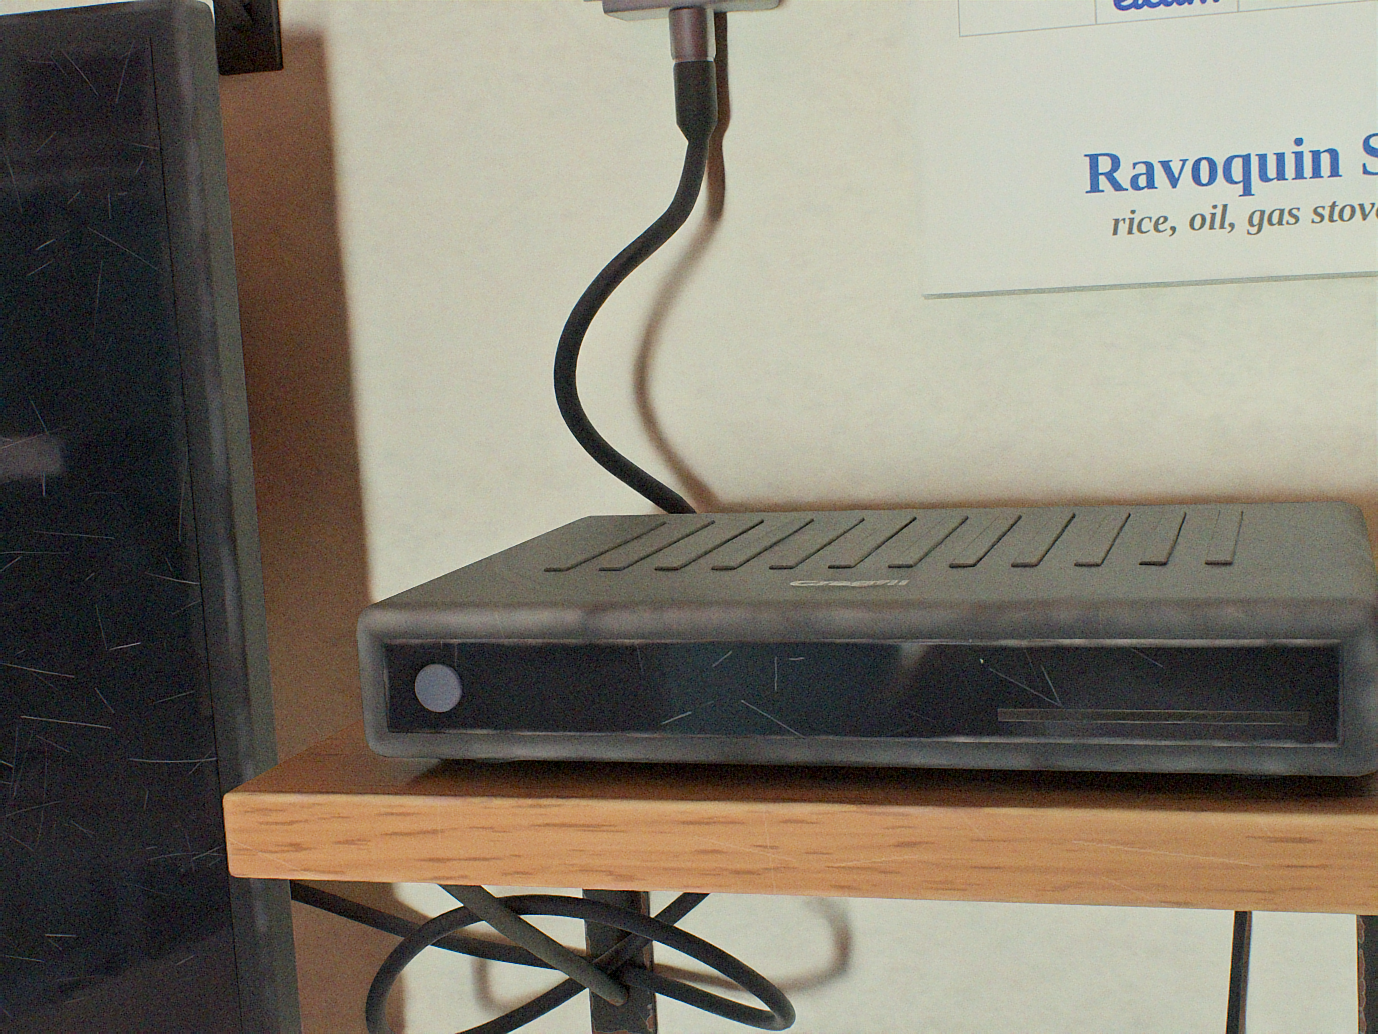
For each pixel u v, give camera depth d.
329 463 0.656
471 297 0.634
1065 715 0.398
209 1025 0.606
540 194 0.623
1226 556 0.434
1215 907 0.387
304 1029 0.690
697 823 0.414
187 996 0.607
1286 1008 0.595
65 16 0.572
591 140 0.616
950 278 0.577
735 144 0.604
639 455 0.626
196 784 0.596
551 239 0.624
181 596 0.588
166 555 0.587
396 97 0.632
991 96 0.567
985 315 0.590
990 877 0.398
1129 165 0.559
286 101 0.642
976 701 0.403
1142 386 0.581
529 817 0.424
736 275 0.610
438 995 0.673
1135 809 0.390
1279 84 0.545
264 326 0.656
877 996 0.630
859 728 0.411
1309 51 0.542
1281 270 0.552
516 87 0.620
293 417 0.658
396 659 0.440
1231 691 0.388
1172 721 0.392
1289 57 0.544
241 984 0.602
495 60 0.621
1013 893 0.398
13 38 0.578
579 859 0.423
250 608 0.592
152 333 0.578
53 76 0.575
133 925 0.609
